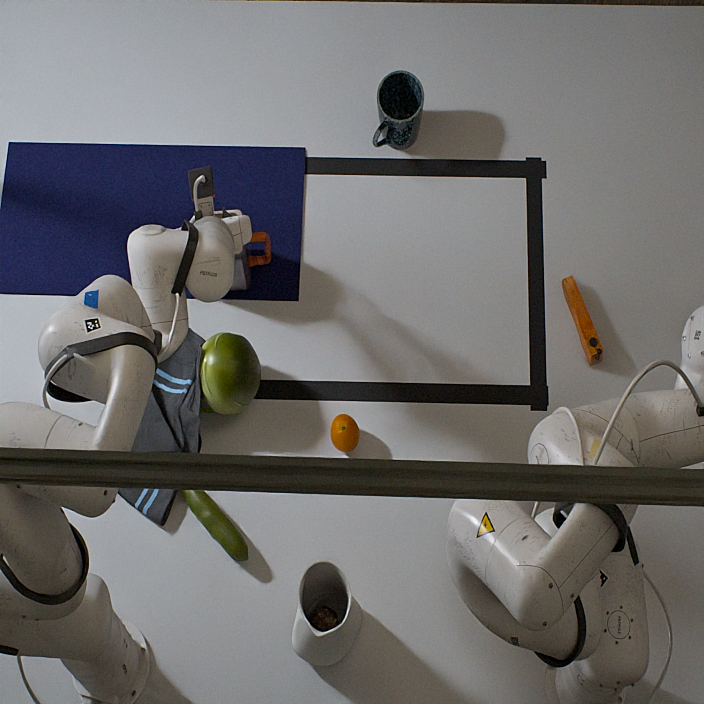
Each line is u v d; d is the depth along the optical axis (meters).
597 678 1.654
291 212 2.202
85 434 1.459
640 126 2.232
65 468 1.041
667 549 1.992
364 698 1.938
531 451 1.485
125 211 2.215
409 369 2.105
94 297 1.559
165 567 2.015
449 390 2.090
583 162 2.214
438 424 2.073
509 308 2.133
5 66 2.324
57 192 2.233
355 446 2.039
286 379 2.108
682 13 2.302
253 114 2.271
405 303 2.143
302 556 2.012
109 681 1.853
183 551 2.022
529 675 1.939
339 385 2.101
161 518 2.020
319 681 1.949
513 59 2.286
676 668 1.934
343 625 1.820
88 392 1.509
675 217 2.174
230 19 2.337
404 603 1.982
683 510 2.011
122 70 2.311
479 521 1.460
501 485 1.021
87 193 2.230
